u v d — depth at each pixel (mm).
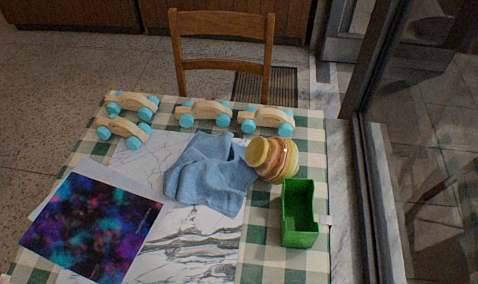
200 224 704
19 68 2288
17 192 1589
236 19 1145
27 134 1855
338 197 1026
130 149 840
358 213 983
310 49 2433
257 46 2451
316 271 638
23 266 631
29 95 2086
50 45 2483
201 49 2422
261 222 711
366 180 1010
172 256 655
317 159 826
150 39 2516
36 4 2377
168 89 2120
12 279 611
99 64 2305
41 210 719
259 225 706
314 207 735
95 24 2472
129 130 814
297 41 2417
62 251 654
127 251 659
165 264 644
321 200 747
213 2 2227
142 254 656
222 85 2148
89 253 653
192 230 694
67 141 1822
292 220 710
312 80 2187
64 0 2326
